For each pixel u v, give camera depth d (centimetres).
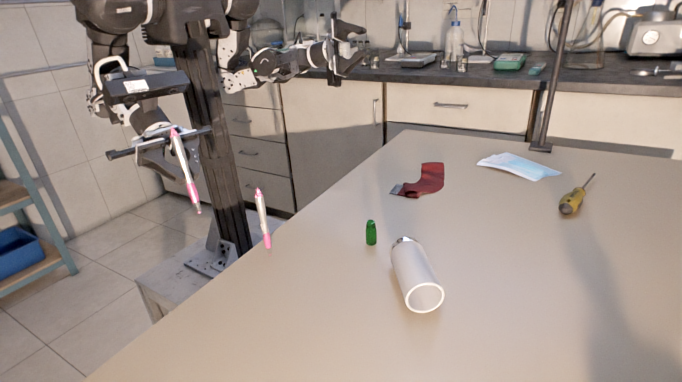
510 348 50.4
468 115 133.9
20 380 134.4
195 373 50.0
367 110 154.3
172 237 212.8
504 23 170.8
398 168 105.0
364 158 165.5
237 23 92.5
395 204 87.1
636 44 133.8
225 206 99.2
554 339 51.3
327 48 88.3
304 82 164.5
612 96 109.9
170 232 217.8
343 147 168.9
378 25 201.1
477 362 48.8
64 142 205.2
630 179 90.8
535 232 73.7
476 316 55.7
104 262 195.4
